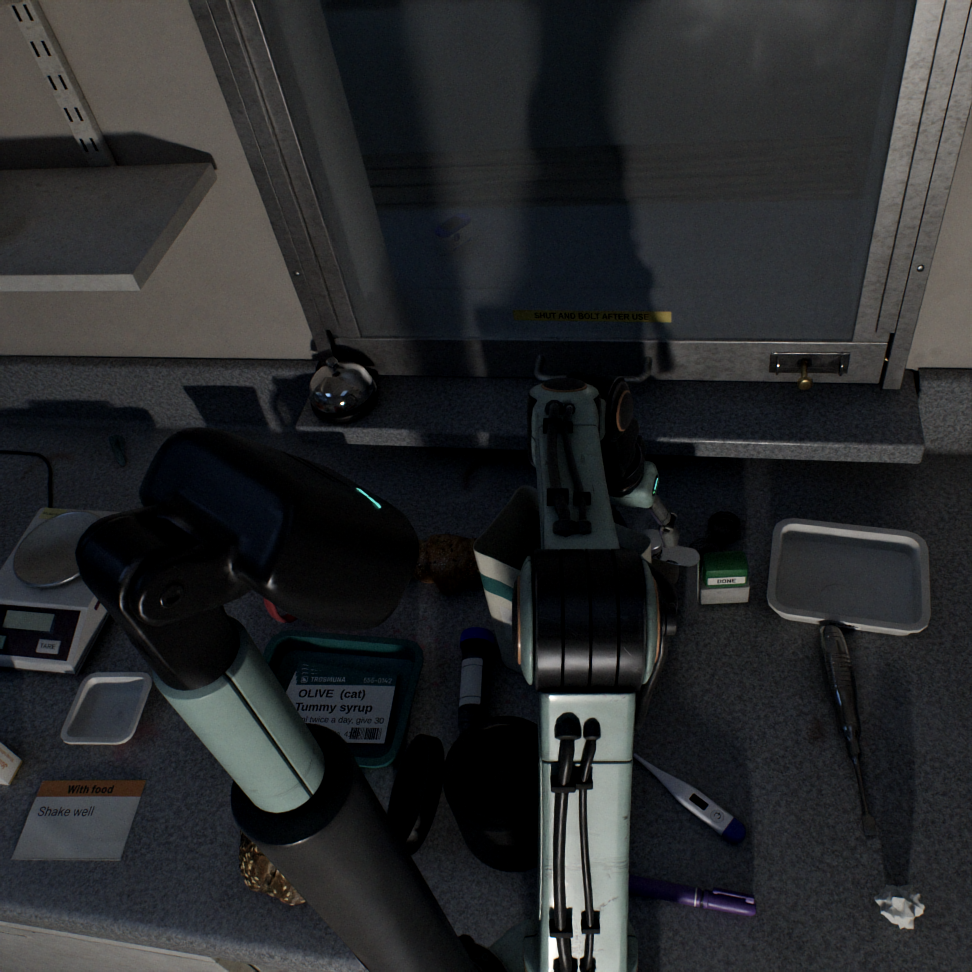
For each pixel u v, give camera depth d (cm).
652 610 41.4
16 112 93.2
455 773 78.5
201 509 27.9
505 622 84.2
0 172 96.9
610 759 43.4
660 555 85.8
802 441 92.8
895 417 93.2
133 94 89.2
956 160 76.4
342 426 103.8
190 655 28.1
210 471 28.1
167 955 96.9
